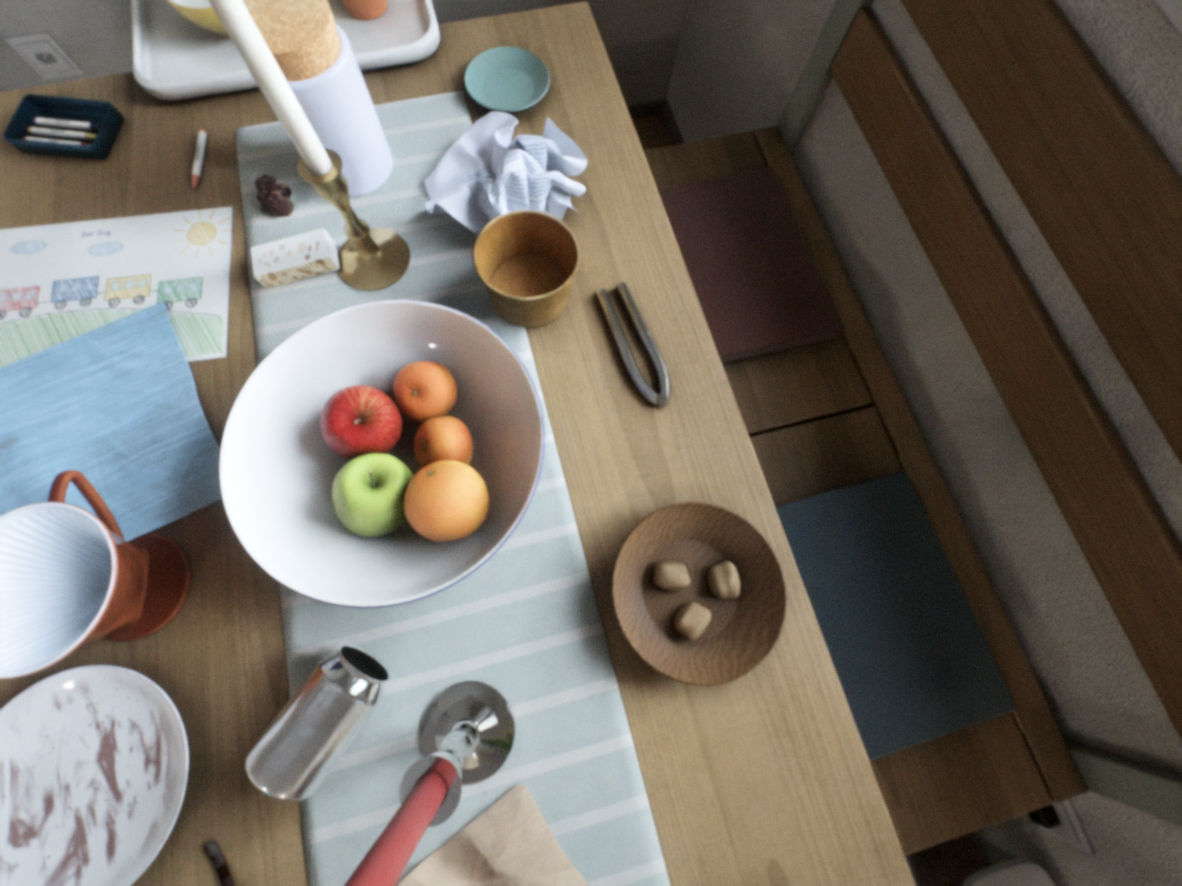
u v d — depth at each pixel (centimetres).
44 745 44.5
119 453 52.2
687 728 47.0
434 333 50.4
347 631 48.3
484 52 67.3
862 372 90.0
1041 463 68.1
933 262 77.0
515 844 42.9
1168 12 46.2
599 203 63.3
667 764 46.1
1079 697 73.5
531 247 58.7
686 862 44.0
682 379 56.9
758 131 104.8
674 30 140.6
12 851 42.1
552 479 53.1
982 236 68.5
